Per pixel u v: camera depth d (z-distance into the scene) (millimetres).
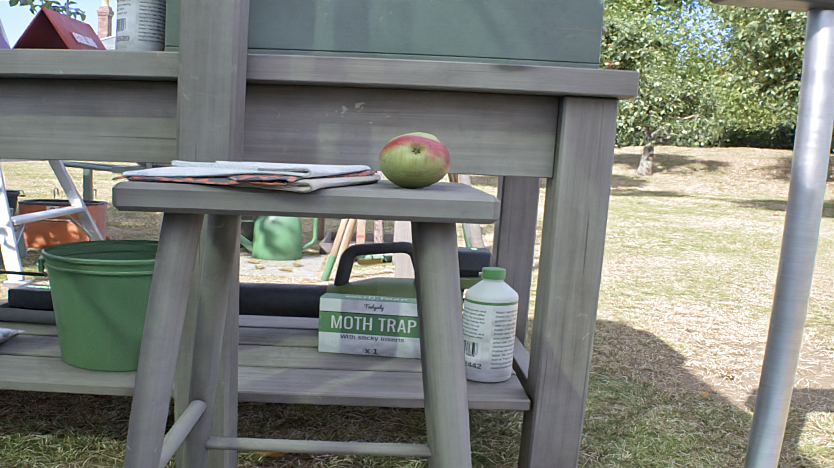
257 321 1648
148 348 665
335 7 1073
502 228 1646
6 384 1158
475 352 1259
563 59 1091
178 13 1070
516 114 1121
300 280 3047
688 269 3758
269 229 3502
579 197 1116
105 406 1475
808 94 805
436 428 679
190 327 1015
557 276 1135
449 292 670
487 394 1202
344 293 1532
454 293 674
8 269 2658
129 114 1110
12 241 2678
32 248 3567
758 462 872
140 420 667
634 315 2569
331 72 1050
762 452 868
